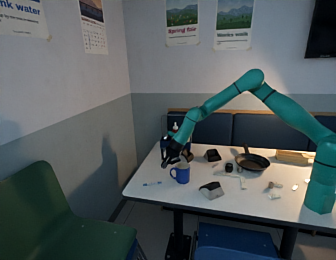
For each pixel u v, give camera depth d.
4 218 0.735
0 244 0.710
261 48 1.539
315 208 0.805
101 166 1.499
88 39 1.270
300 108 0.780
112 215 1.687
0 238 0.713
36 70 0.910
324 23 1.324
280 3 1.414
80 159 1.251
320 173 0.761
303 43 1.458
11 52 0.794
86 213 1.341
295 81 1.554
